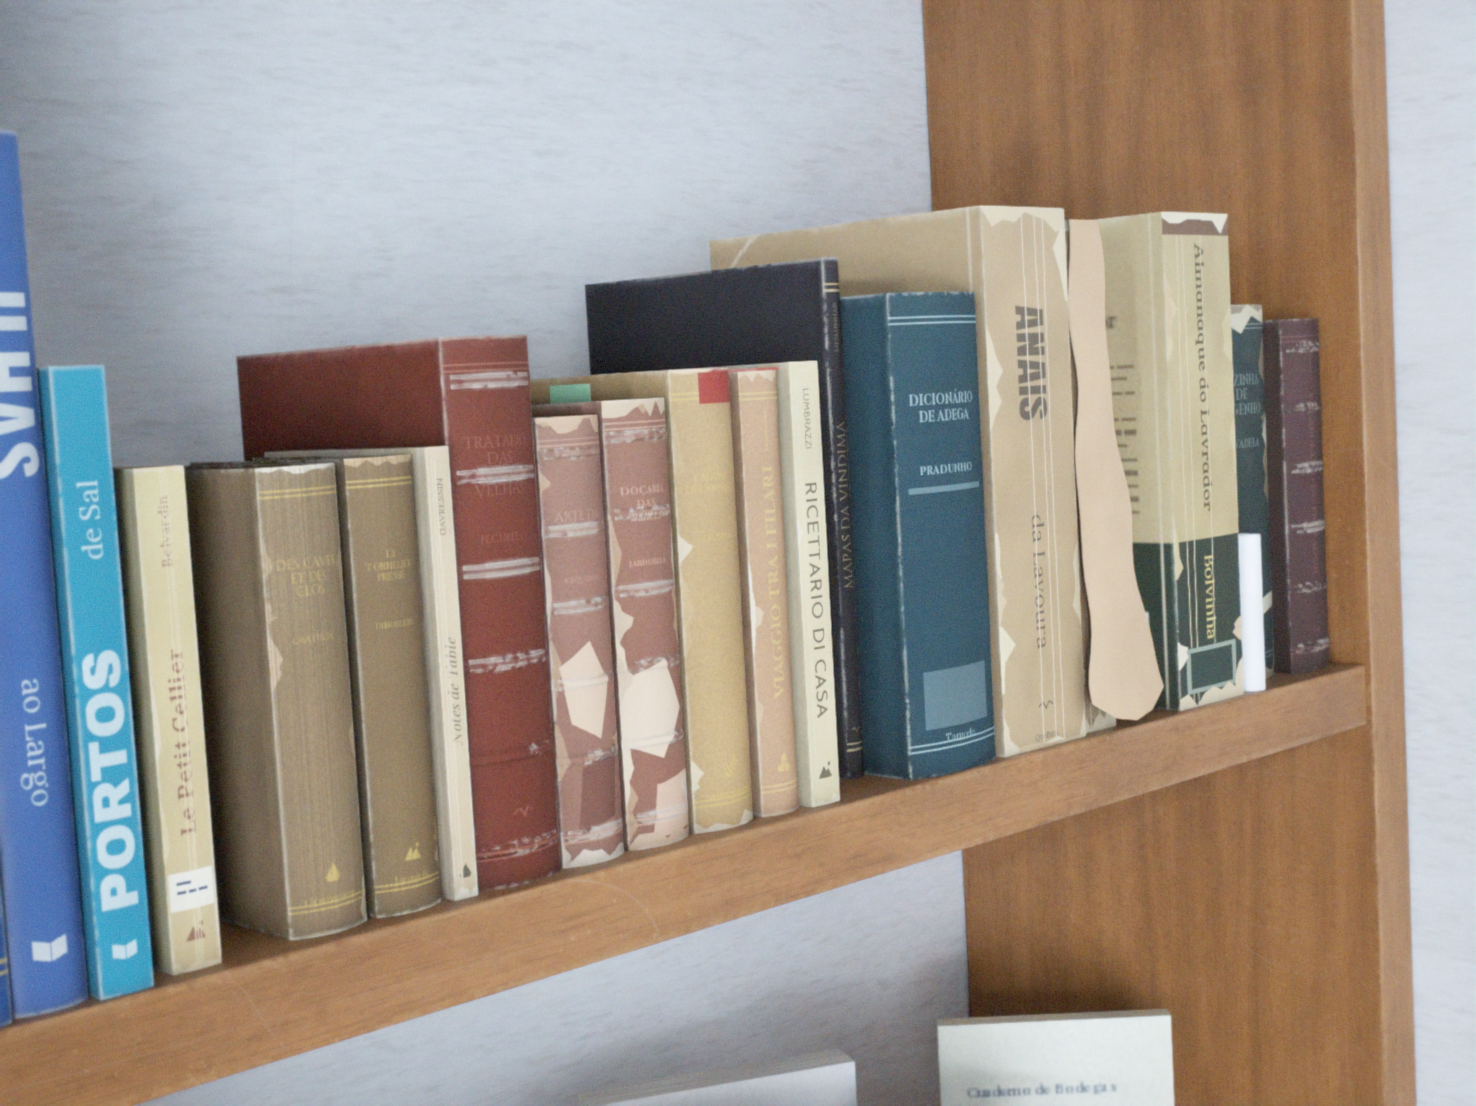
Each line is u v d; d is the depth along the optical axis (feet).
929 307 2.956
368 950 2.285
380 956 2.296
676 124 3.955
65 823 2.056
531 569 2.473
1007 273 3.088
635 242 3.887
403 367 2.445
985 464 3.083
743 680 2.748
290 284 3.362
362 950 2.279
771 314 3.030
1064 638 3.206
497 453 2.428
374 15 3.467
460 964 2.374
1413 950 3.974
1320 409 3.811
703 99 4.004
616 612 2.592
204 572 2.323
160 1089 2.109
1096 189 4.163
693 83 3.984
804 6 4.197
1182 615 3.436
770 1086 3.641
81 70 3.100
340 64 3.421
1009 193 4.321
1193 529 3.452
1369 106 3.777
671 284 3.179
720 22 4.032
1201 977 4.164
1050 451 3.171
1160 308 3.391
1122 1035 3.994
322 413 2.578
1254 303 3.928
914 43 4.438
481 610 2.424
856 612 3.017
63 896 2.051
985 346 3.061
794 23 4.177
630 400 2.584
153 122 3.185
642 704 2.610
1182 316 3.418
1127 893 4.276
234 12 3.280
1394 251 3.864
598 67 3.815
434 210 3.561
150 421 3.191
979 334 3.067
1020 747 3.133
